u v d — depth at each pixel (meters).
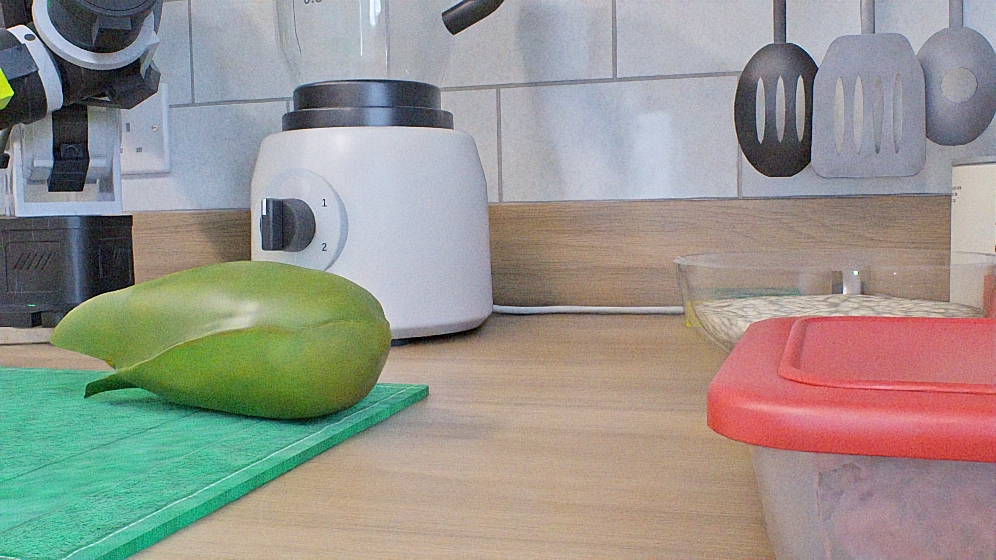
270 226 0.562
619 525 0.253
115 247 0.732
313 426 0.358
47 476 0.295
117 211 0.719
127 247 0.750
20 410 0.395
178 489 0.279
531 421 0.378
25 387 0.449
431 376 0.485
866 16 0.649
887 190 0.715
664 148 0.759
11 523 0.249
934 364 0.217
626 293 0.762
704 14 0.741
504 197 0.799
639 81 0.760
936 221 0.693
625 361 0.519
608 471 0.305
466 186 0.614
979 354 0.229
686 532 0.246
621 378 0.468
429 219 0.591
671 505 0.269
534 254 0.781
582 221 0.767
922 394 0.186
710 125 0.747
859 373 0.208
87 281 0.697
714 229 0.739
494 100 0.794
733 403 0.192
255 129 0.859
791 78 0.662
